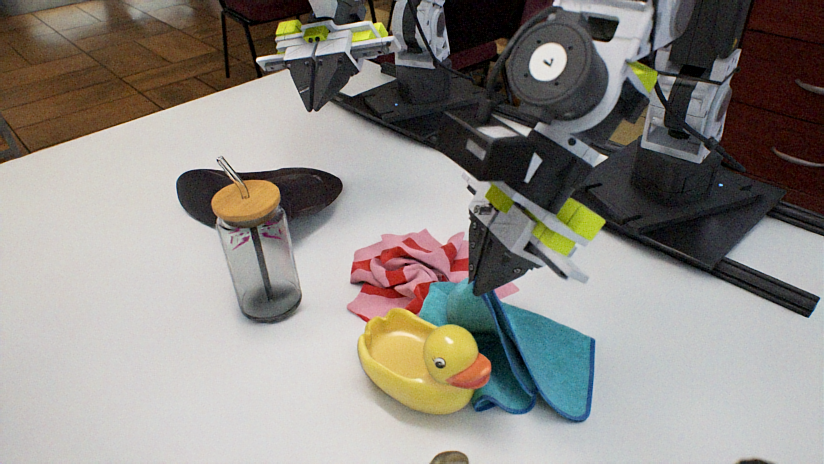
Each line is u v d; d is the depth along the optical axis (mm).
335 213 854
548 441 538
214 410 581
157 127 1114
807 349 614
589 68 390
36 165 1009
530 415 562
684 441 533
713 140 700
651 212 762
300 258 772
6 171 996
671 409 561
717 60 652
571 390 580
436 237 797
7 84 3282
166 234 828
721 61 649
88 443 556
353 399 585
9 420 582
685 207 768
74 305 715
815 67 1457
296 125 1098
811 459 514
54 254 801
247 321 680
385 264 707
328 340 651
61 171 989
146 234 830
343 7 726
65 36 3966
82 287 742
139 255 791
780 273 711
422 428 555
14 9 4407
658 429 544
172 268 766
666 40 463
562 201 495
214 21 4122
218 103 1195
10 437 566
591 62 390
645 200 785
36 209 895
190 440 554
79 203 904
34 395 606
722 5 622
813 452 520
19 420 581
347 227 825
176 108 1183
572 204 473
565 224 471
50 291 738
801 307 652
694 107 683
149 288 735
